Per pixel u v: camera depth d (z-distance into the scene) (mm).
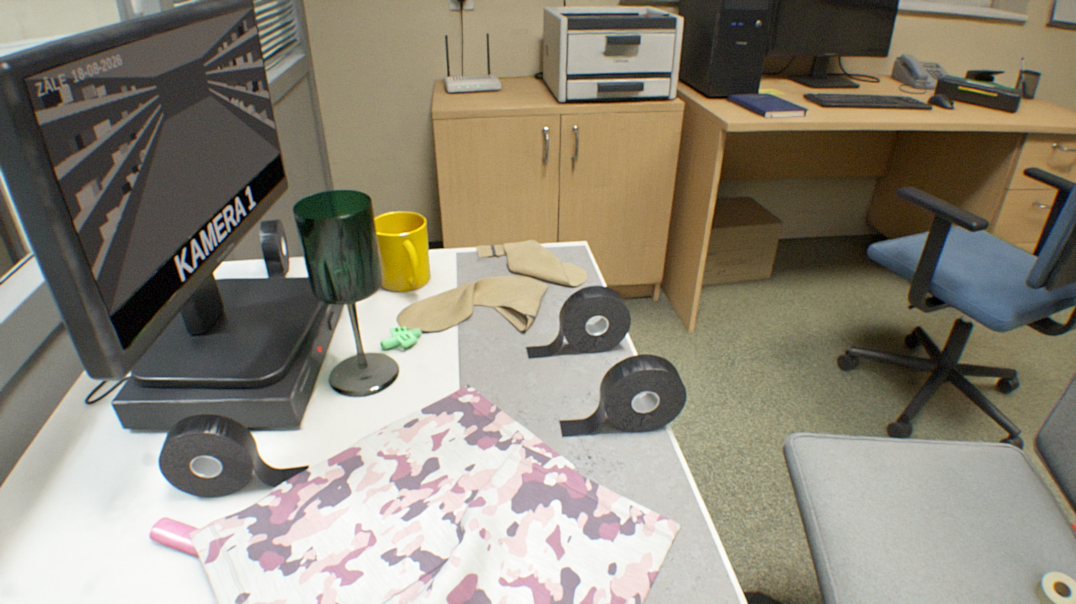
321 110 2197
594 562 490
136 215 495
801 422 1681
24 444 629
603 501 544
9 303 630
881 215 2563
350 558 495
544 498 546
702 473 1528
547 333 782
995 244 1625
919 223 2327
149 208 514
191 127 582
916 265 1521
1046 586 697
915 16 2230
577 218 2017
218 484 546
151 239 518
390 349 757
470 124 1815
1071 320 1301
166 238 542
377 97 2196
